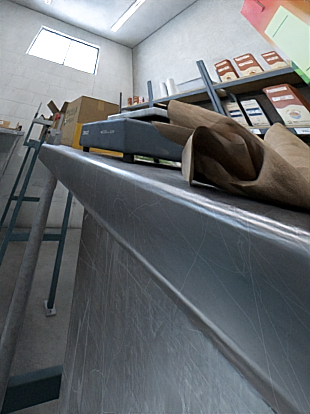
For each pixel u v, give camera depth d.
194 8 2.921
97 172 0.169
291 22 0.145
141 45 4.168
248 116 1.307
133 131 0.297
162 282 0.078
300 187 0.082
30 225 1.770
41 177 2.052
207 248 0.068
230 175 0.114
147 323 0.090
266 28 0.178
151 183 0.107
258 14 0.187
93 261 0.145
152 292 0.094
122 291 0.110
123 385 0.089
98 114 0.898
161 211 0.092
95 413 0.095
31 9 3.790
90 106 0.906
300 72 0.145
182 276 0.072
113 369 0.096
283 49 0.160
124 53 4.312
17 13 3.528
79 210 2.019
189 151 0.113
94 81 3.325
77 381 0.113
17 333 0.306
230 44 2.044
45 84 2.824
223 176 0.105
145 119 0.419
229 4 2.294
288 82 1.372
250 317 0.052
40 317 0.890
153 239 0.090
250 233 0.060
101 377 0.100
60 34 3.784
